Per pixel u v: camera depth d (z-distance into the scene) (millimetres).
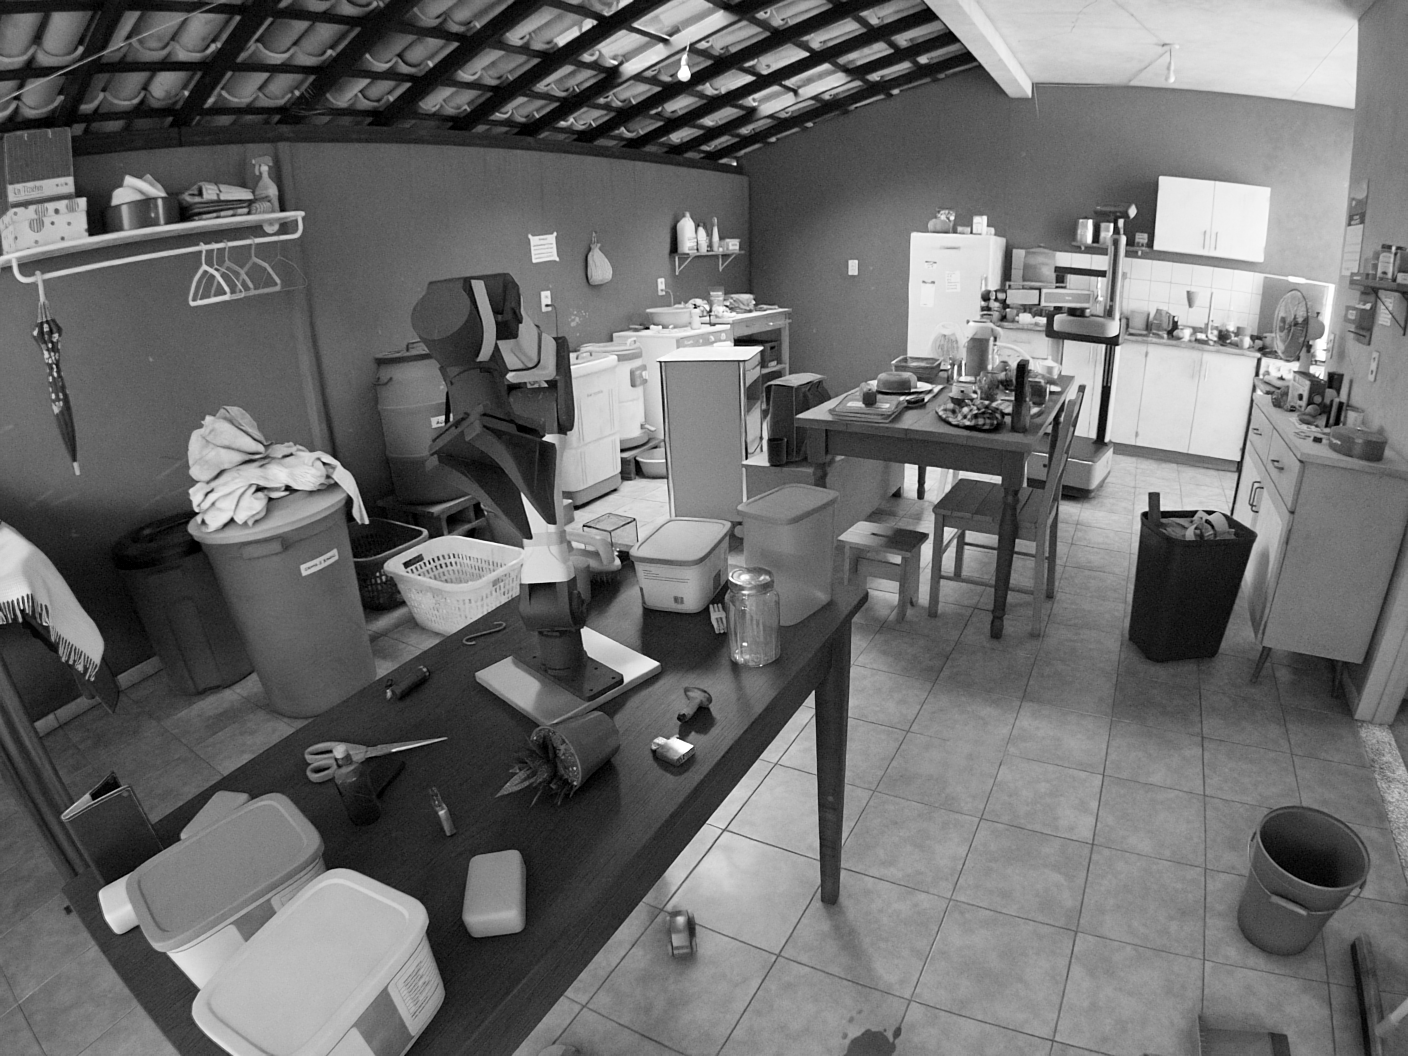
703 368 3304
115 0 1226
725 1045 1284
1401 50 1980
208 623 2206
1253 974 1370
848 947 1511
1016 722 2268
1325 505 2082
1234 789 1933
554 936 637
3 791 1630
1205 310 4978
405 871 693
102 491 2076
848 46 3872
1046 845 1781
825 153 5610
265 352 2626
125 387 2087
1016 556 3463
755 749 1083
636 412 4493
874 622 2868
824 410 2742
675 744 899
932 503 4138
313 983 453
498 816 782
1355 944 1369
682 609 1236
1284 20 2716
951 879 1689
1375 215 2441
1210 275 4862
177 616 2124
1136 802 1911
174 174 2034
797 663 1099
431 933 625
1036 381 2997
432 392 3043
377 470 3314
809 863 1741
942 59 4648
